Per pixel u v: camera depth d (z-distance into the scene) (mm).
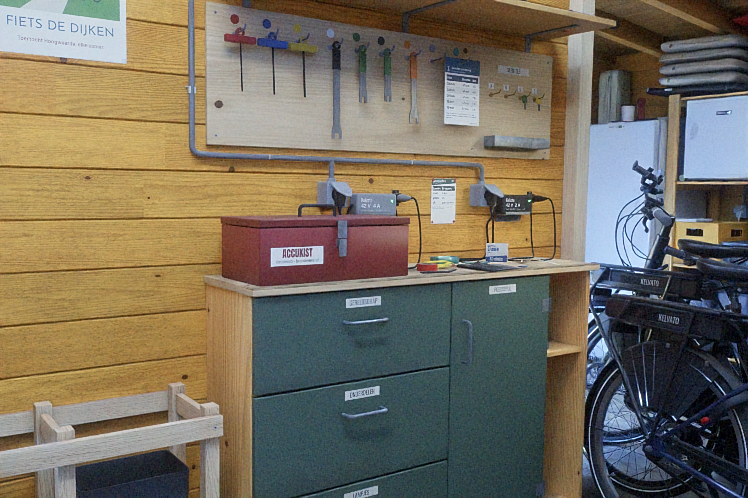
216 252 2033
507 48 2582
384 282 1978
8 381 1762
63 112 1784
